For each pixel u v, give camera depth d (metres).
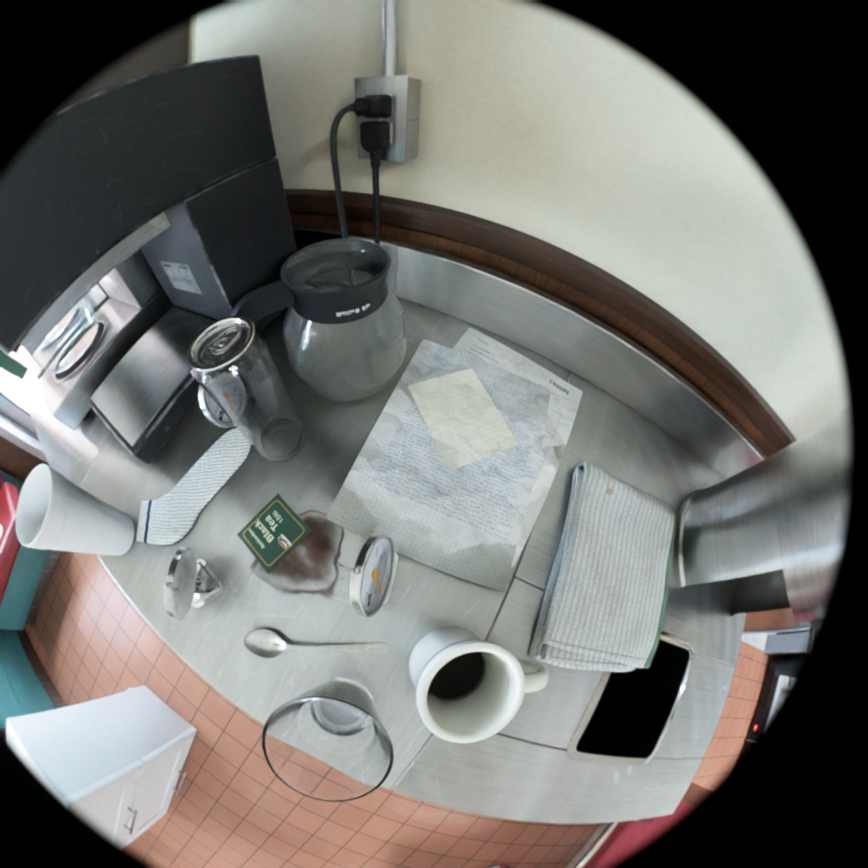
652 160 0.123
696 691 0.178
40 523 0.183
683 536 0.269
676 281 0.212
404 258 0.391
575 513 0.295
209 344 0.201
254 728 0.818
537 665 0.194
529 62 0.101
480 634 0.258
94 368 0.349
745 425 0.251
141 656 0.900
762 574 0.188
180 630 0.252
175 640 0.246
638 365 0.313
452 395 0.375
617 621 0.236
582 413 0.369
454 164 0.257
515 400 0.374
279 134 0.282
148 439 0.306
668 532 0.268
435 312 0.449
